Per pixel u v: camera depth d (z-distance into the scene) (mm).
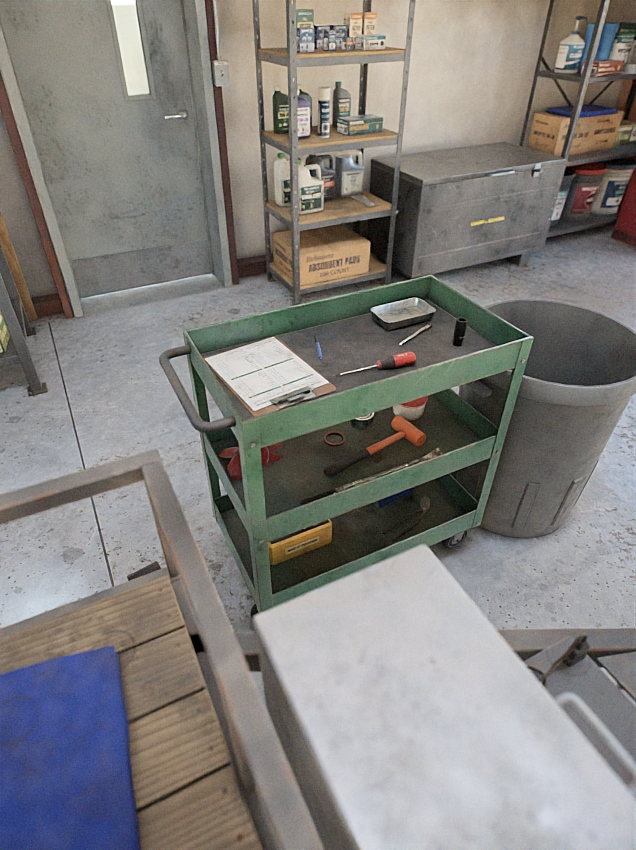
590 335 1910
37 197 2909
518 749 699
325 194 3433
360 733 714
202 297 3559
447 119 3908
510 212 3616
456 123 3960
